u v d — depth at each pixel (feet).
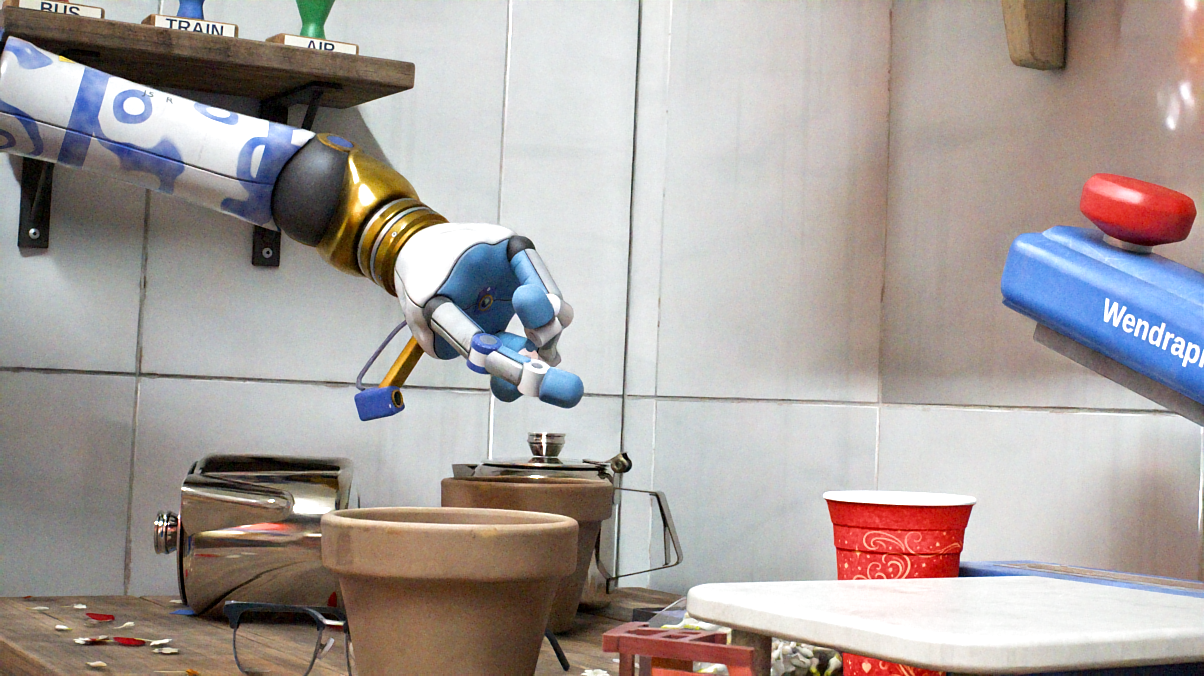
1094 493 3.718
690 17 5.124
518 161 5.122
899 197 4.307
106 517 4.472
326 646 3.104
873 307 4.360
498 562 2.540
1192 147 3.560
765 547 4.660
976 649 2.151
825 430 4.484
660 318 5.149
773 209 4.729
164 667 3.243
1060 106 3.876
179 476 4.574
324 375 4.791
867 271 4.389
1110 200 3.048
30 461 4.377
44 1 4.172
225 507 3.818
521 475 4.381
